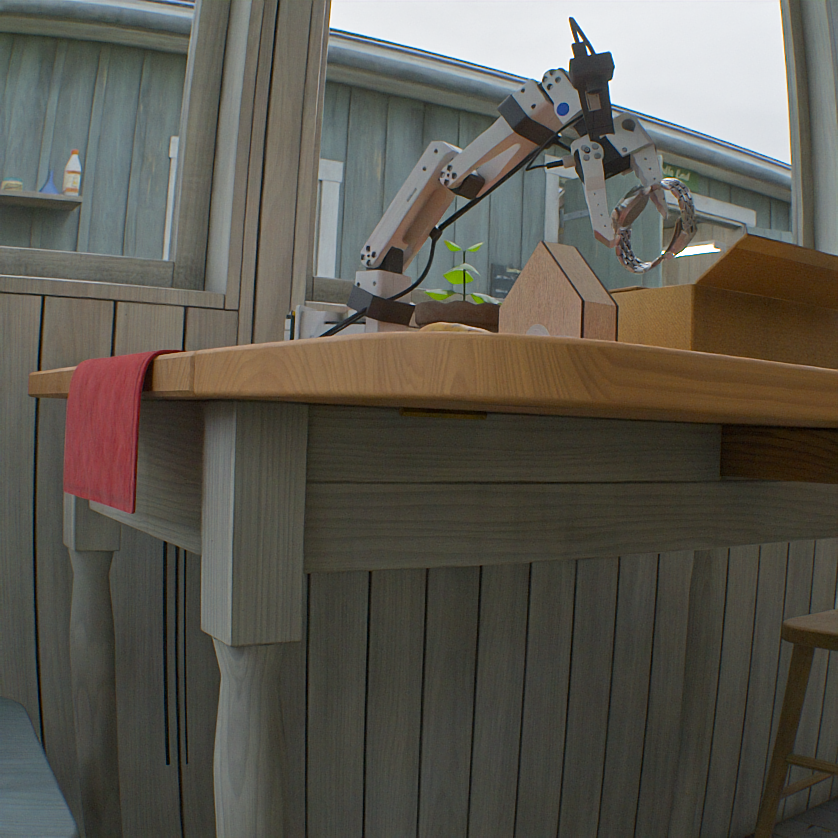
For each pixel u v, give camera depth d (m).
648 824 1.508
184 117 1.158
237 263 1.122
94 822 0.915
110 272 1.106
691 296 1.098
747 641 1.621
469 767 1.311
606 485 0.739
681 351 0.383
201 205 1.165
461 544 0.669
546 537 0.708
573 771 1.413
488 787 1.329
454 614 1.293
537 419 0.702
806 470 0.740
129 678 1.057
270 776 0.585
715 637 1.394
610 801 1.458
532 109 0.892
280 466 0.587
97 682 0.916
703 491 0.797
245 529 0.576
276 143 1.145
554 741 1.391
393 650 1.244
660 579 1.498
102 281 1.101
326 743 1.193
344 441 0.620
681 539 0.784
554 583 1.383
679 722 1.535
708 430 0.799
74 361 1.022
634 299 1.183
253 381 0.458
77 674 0.915
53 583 1.011
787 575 1.676
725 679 1.593
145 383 0.599
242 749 0.581
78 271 1.085
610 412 0.460
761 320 1.151
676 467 0.779
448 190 0.988
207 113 1.164
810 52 1.807
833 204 1.777
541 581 1.370
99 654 0.918
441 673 1.283
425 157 0.962
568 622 1.399
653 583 1.490
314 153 1.245
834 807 1.761
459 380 0.355
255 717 0.585
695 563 1.404
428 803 1.276
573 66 0.799
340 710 1.203
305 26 1.160
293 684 1.169
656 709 1.504
